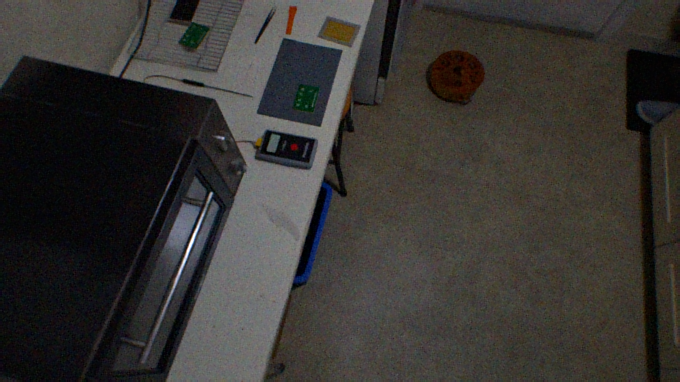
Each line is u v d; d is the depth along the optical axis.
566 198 1.647
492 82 1.856
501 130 1.763
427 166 1.699
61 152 0.603
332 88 0.958
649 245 1.576
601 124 1.774
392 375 1.403
